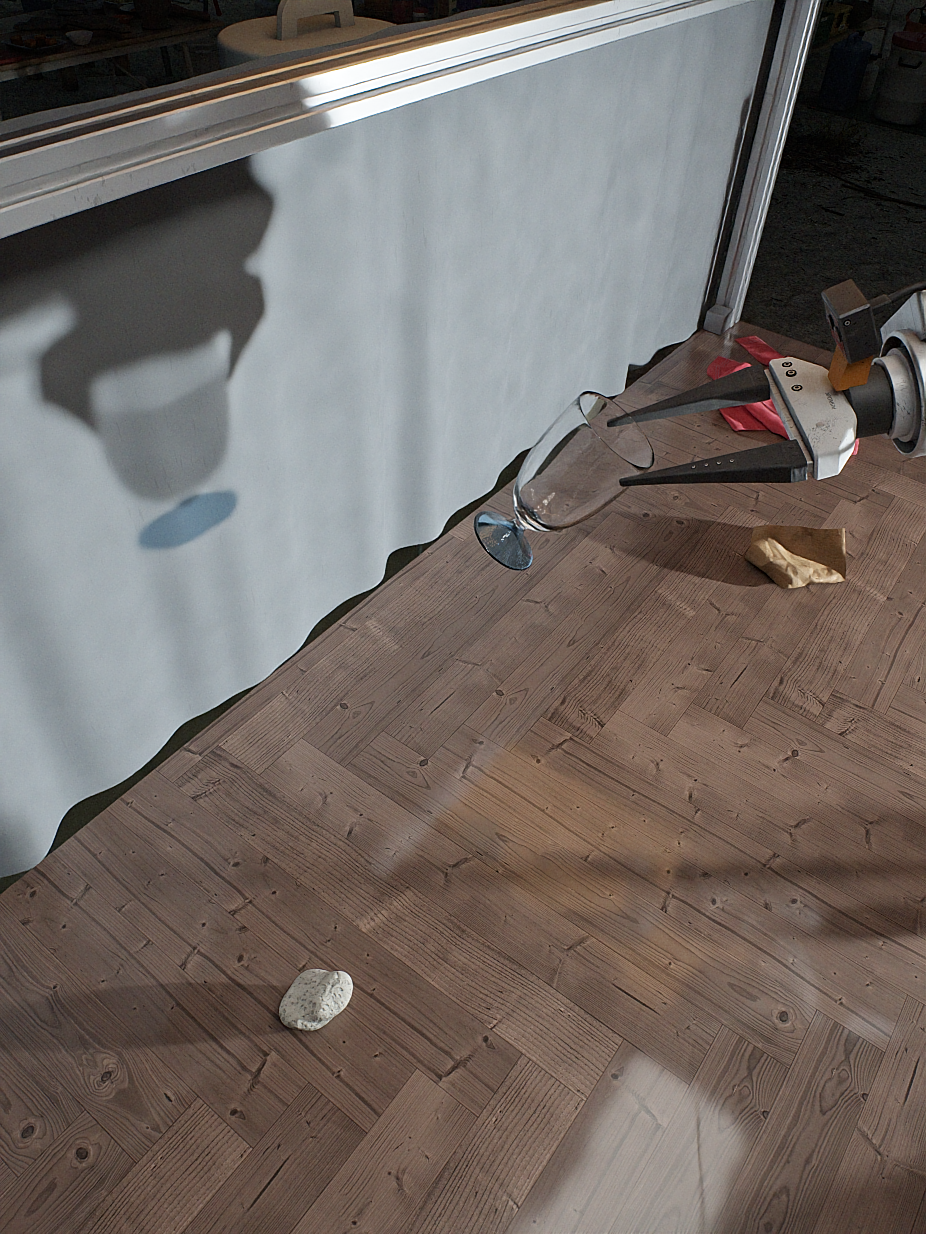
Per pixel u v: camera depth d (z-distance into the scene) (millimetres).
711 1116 680
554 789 892
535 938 779
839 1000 748
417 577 1107
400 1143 658
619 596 1098
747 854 847
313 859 825
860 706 985
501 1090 688
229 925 775
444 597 1084
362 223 793
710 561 1152
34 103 4984
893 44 5162
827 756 934
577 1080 695
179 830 840
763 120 1396
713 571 1138
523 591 1097
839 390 666
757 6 1236
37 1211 614
